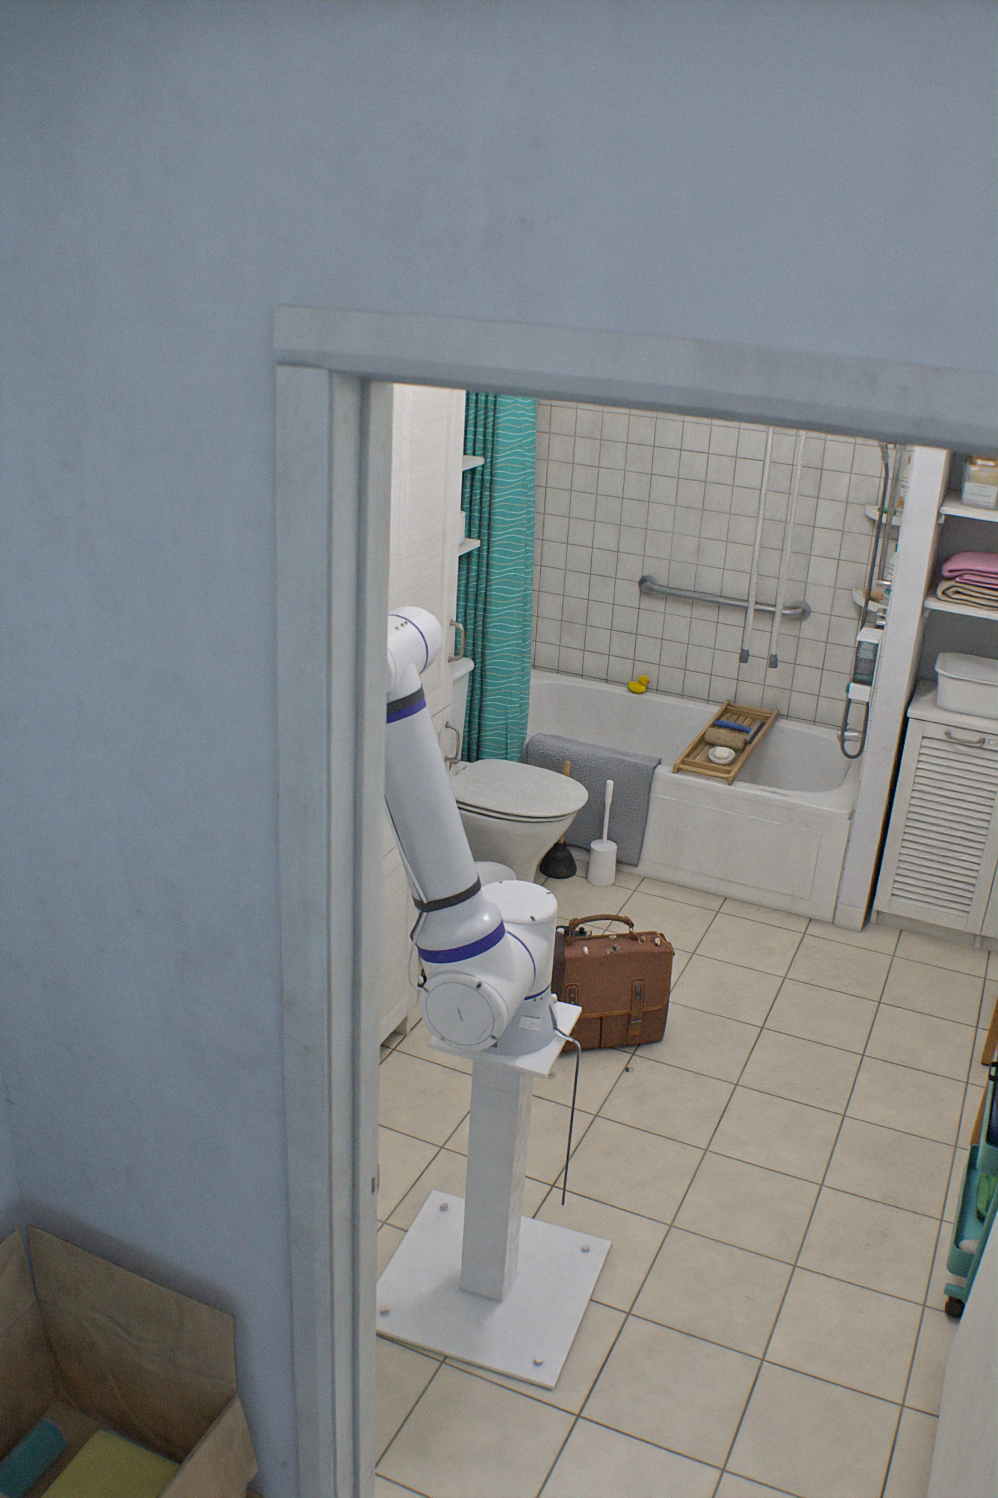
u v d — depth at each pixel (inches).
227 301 48.12
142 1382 72.48
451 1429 93.47
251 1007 60.22
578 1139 126.45
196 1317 67.92
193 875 58.97
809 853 166.88
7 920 66.19
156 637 55.17
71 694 58.56
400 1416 94.38
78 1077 68.07
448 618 139.66
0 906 66.06
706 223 39.66
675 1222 115.84
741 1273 109.95
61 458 54.21
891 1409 95.93
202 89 45.53
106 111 47.58
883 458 152.52
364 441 49.88
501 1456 91.34
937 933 166.06
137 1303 69.83
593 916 137.66
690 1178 121.58
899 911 166.01
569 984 136.15
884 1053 141.80
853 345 39.00
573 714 204.66
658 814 174.66
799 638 188.51
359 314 45.39
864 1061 140.29
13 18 47.94
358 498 50.77
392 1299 105.07
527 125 41.00
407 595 129.46
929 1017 148.80
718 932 165.66
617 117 39.67
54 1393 77.33
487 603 171.67
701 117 38.57
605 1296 107.02
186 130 46.39
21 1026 68.80
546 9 39.39
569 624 204.06
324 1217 62.71
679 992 152.15
